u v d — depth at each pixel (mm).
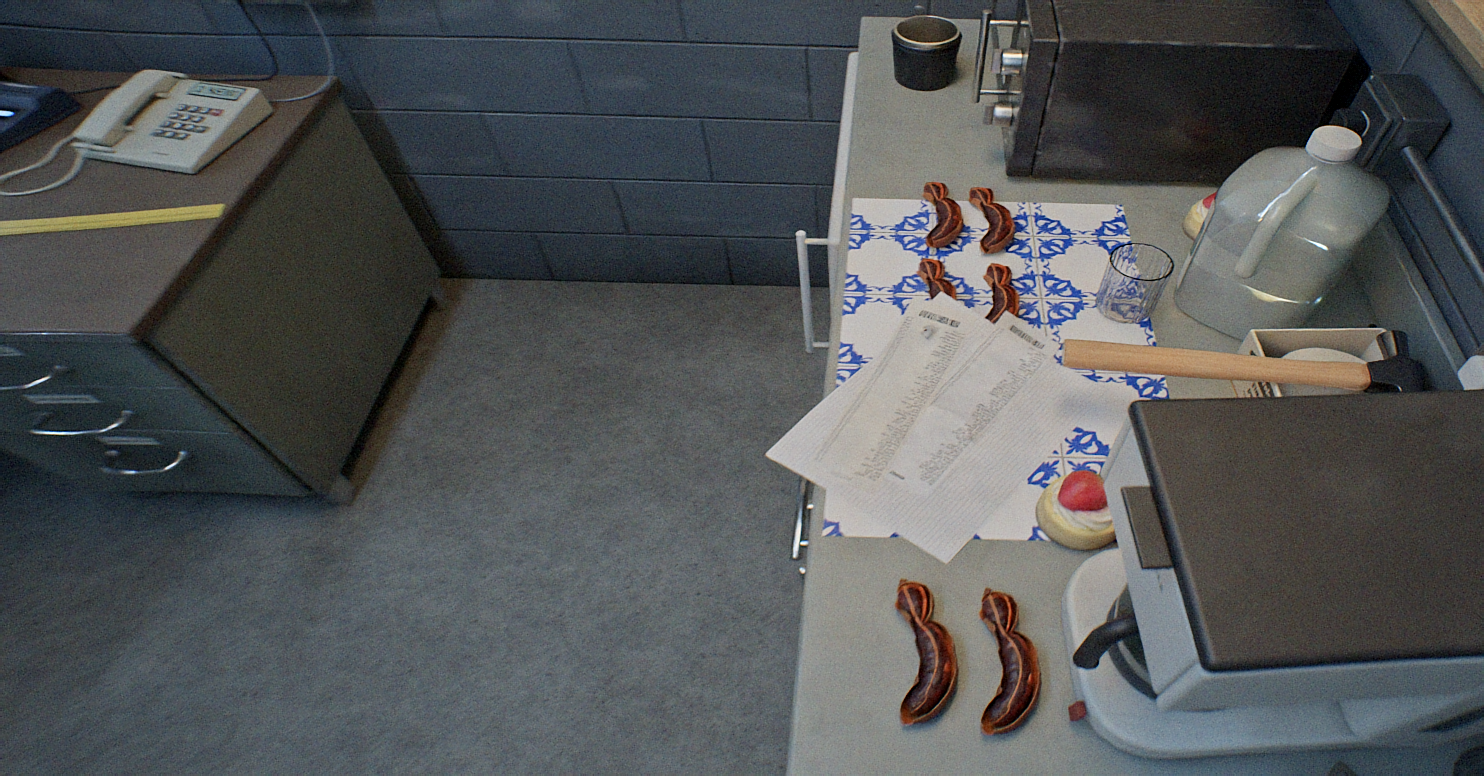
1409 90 1030
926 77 1410
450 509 1817
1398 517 552
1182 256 1174
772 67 1737
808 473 928
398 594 1681
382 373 1918
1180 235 1203
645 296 2254
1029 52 1094
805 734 744
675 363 2103
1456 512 554
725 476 1889
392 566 1721
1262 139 1198
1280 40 1086
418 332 2153
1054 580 850
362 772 1464
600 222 2106
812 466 933
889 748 737
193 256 1346
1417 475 574
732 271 2245
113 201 1426
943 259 1158
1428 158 1048
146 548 1735
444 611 1660
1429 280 1037
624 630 1648
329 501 1796
